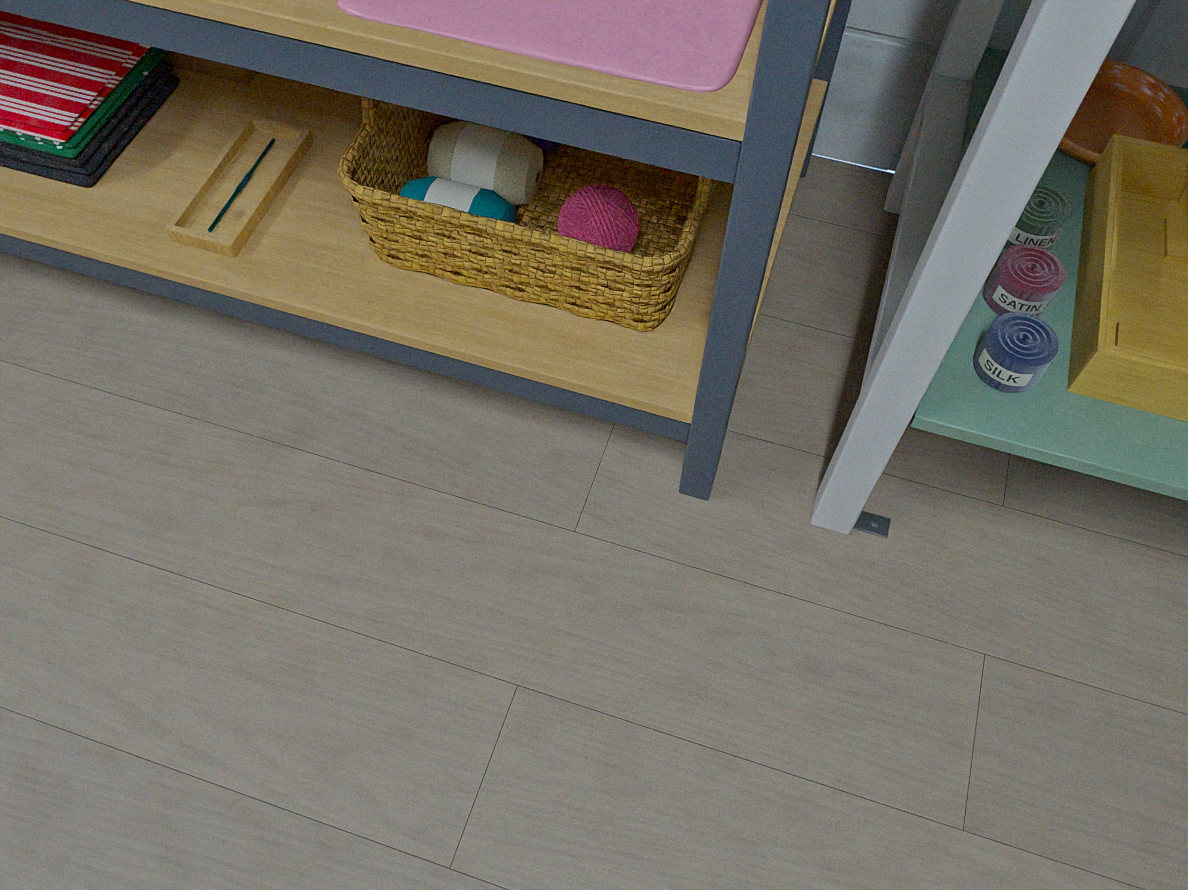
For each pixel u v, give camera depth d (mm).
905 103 1267
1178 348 899
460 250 988
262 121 1142
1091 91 1082
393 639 1011
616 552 1063
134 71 1122
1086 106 1067
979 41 1086
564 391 1009
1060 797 937
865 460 948
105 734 958
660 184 1117
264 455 1121
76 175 1102
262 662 997
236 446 1126
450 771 944
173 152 1143
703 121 666
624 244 1005
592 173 1124
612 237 992
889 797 936
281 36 729
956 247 696
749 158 678
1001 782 944
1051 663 1005
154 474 1107
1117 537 1079
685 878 897
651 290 946
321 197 1109
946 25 1164
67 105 1054
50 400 1156
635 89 671
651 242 1072
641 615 1027
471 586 1041
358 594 1035
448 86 716
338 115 1178
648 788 938
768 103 636
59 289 1241
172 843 908
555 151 1142
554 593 1038
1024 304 903
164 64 1166
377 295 1037
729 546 1068
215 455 1120
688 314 1029
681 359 999
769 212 713
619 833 917
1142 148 963
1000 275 905
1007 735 967
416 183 1011
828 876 899
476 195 997
